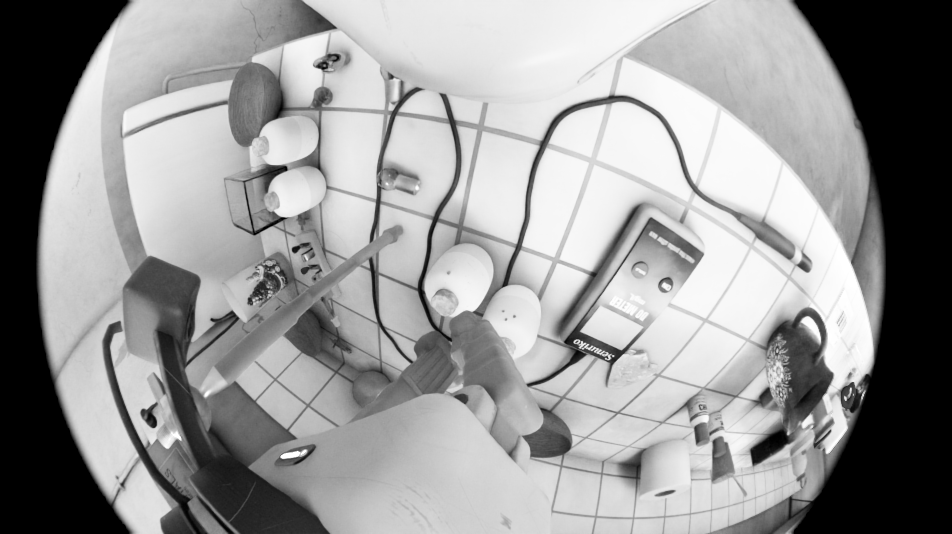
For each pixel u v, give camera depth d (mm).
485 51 71
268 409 378
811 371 71
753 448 240
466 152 228
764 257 149
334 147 272
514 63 71
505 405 60
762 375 191
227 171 382
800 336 108
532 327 225
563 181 211
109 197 248
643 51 593
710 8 309
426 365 132
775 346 147
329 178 296
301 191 257
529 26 61
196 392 87
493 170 228
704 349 223
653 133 161
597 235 222
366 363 481
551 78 76
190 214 325
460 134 222
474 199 248
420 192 264
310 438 53
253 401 385
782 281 142
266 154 222
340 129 258
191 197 316
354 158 271
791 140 376
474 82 82
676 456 280
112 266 310
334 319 389
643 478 301
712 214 165
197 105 247
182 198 295
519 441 57
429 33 72
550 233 238
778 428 194
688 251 165
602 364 288
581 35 59
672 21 52
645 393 285
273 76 214
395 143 246
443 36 71
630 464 387
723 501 224
